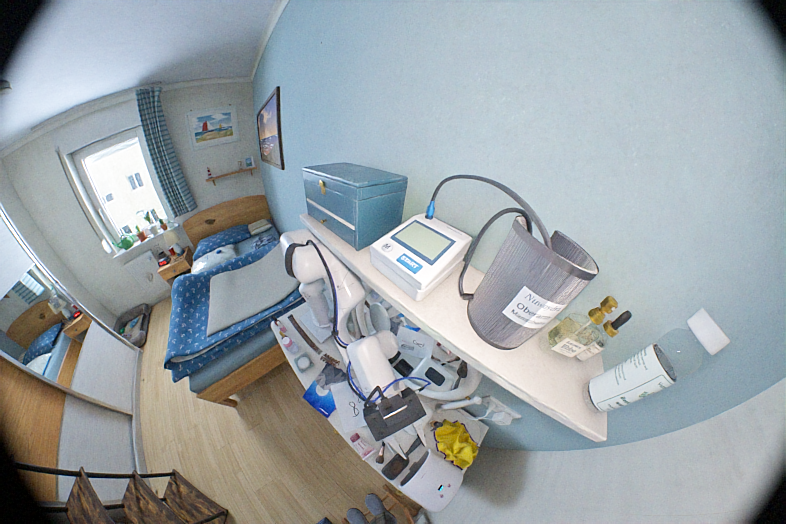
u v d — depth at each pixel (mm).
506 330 150
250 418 678
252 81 932
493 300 158
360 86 272
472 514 239
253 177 1633
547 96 111
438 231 246
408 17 133
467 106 182
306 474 511
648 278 90
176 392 487
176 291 650
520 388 128
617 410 123
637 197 84
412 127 255
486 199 232
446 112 206
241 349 721
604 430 62
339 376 609
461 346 170
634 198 87
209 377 513
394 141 293
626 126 63
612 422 127
